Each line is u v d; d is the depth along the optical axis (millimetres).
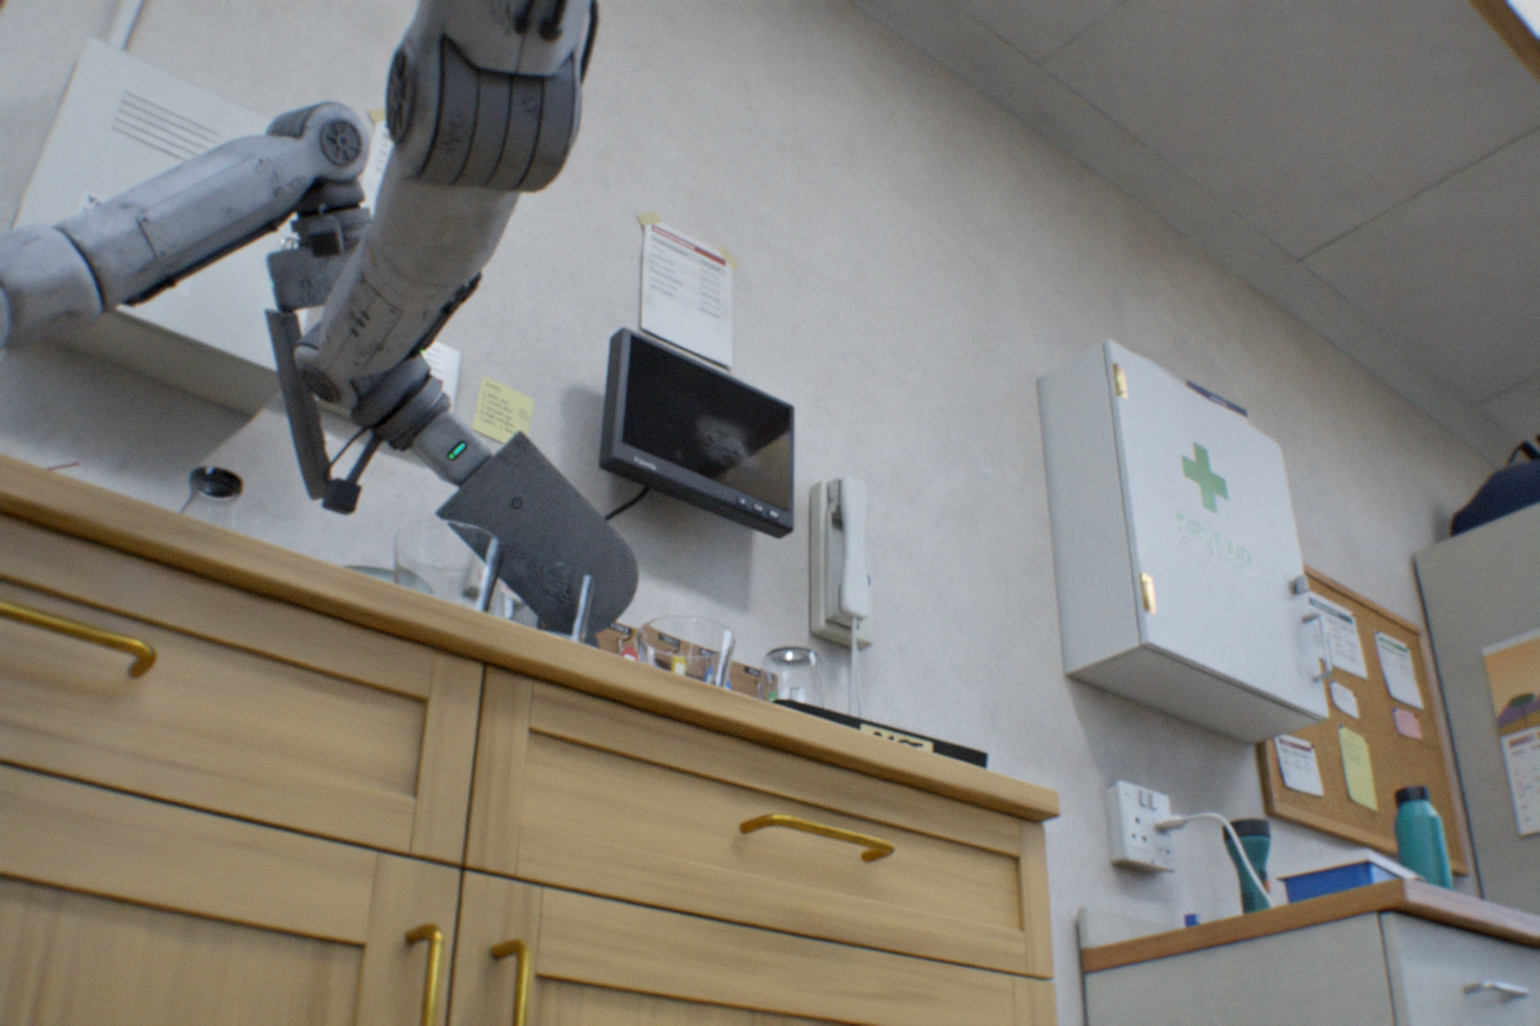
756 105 2160
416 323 982
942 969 1172
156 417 1330
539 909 950
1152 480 2188
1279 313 3186
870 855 1153
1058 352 2464
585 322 1750
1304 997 1612
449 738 956
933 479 2089
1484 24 2544
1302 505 2882
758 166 2104
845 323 2094
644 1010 980
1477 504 3229
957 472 2135
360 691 933
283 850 850
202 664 868
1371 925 1577
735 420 1737
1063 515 2224
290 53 1603
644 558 1668
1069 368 2322
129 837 792
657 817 1052
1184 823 2046
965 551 2074
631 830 1032
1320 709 2274
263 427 1403
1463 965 1634
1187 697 2194
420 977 876
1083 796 2038
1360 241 3115
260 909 827
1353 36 2589
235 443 1376
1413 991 1532
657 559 1680
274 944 830
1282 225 3076
